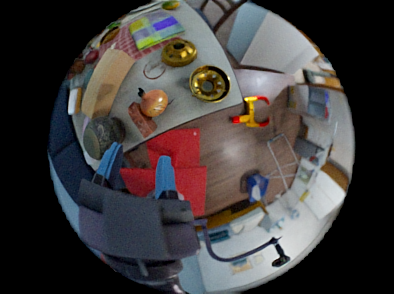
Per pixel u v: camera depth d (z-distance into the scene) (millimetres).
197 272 816
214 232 1438
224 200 1634
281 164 1594
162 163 98
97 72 88
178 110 265
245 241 1559
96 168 273
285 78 905
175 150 1084
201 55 205
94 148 128
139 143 280
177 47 181
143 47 146
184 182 491
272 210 2043
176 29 132
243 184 1540
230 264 982
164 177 87
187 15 100
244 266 765
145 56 173
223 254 1382
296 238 675
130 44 127
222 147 1180
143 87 217
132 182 445
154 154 1060
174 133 1010
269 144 1307
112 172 60
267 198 2093
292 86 880
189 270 768
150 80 213
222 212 1759
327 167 812
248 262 850
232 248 1492
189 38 169
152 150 1037
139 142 278
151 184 467
